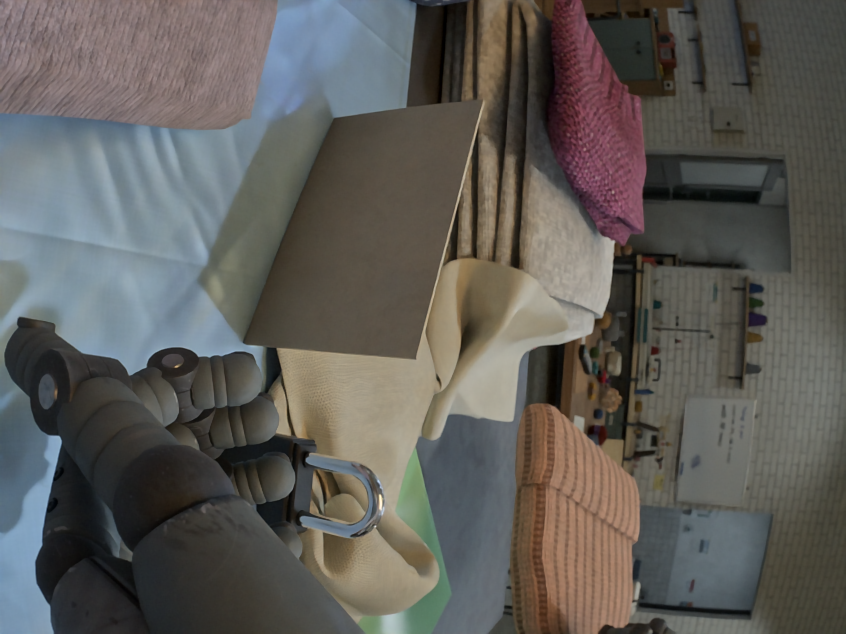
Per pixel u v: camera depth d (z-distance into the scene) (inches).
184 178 9.04
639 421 178.52
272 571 3.15
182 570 2.97
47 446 6.86
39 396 3.87
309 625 2.96
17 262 6.35
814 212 167.91
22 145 6.17
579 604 15.80
